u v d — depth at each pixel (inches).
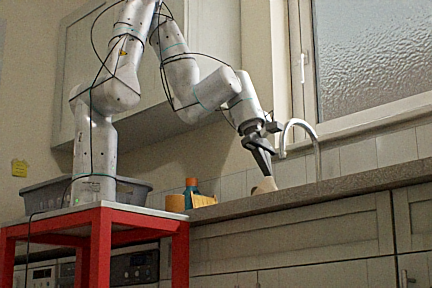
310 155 91.48
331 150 88.91
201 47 100.21
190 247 72.31
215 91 76.49
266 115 79.04
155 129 111.70
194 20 100.39
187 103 78.33
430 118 78.92
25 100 122.22
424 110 78.19
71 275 88.88
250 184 99.08
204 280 69.16
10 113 119.41
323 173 89.16
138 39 75.64
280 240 62.87
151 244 77.24
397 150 81.19
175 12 101.00
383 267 53.61
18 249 98.43
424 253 51.13
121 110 72.26
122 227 72.48
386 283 53.10
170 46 79.64
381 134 83.42
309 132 86.31
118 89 70.93
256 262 64.19
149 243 77.64
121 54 73.80
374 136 84.15
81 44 122.15
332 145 88.95
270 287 62.21
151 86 102.39
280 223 62.89
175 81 79.12
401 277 50.35
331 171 88.21
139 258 78.24
